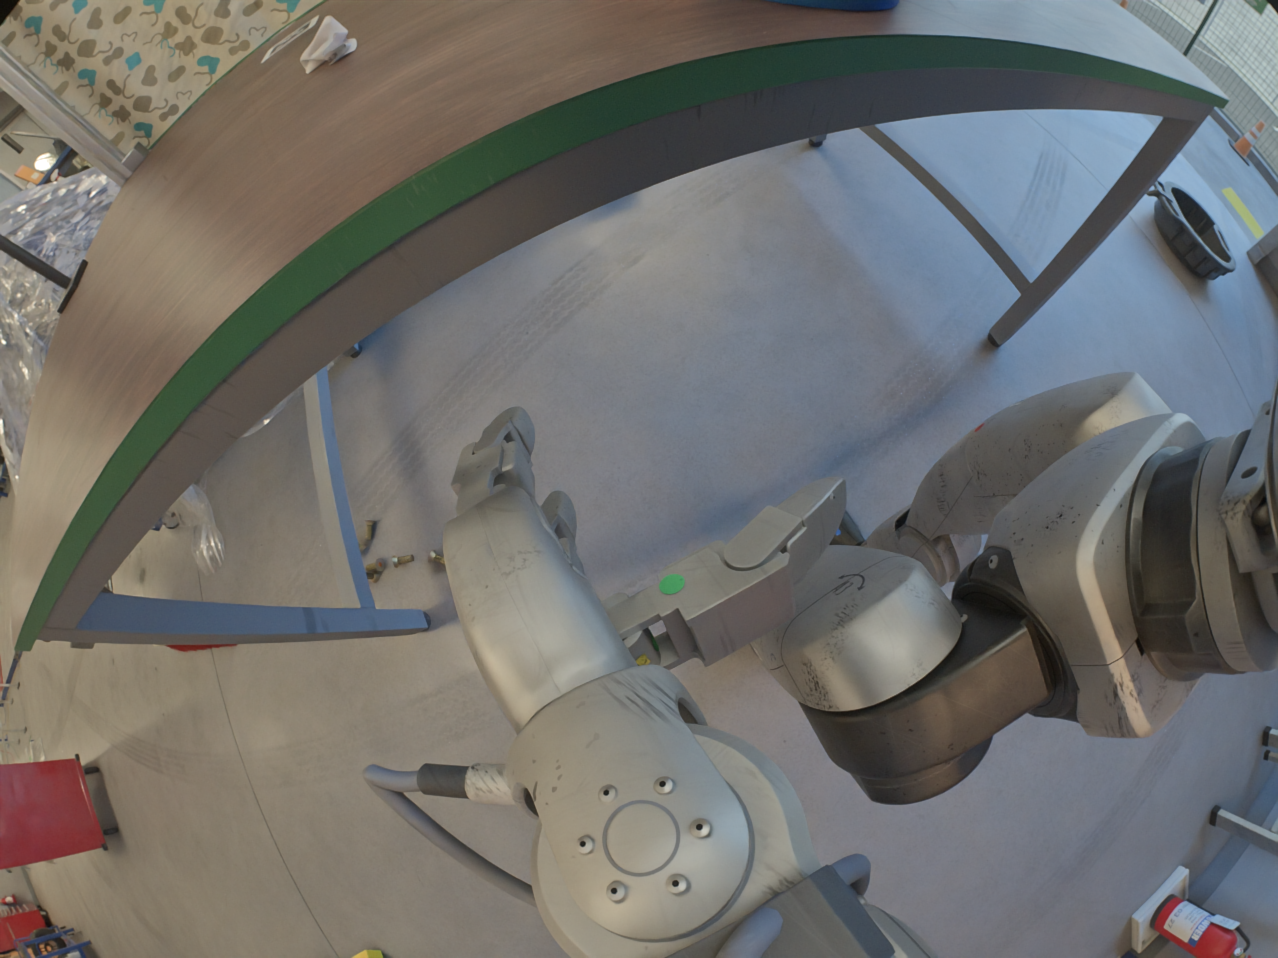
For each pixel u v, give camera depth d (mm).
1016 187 970
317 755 903
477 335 1069
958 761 157
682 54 124
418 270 178
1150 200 893
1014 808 667
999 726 144
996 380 867
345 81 172
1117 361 820
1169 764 576
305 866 839
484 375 1039
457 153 127
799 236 1010
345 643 952
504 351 1046
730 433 928
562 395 997
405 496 1004
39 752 1149
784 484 891
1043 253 913
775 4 132
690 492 914
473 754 860
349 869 827
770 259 1004
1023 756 692
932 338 909
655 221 1074
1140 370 802
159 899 847
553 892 67
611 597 142
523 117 125
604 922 58
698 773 75
